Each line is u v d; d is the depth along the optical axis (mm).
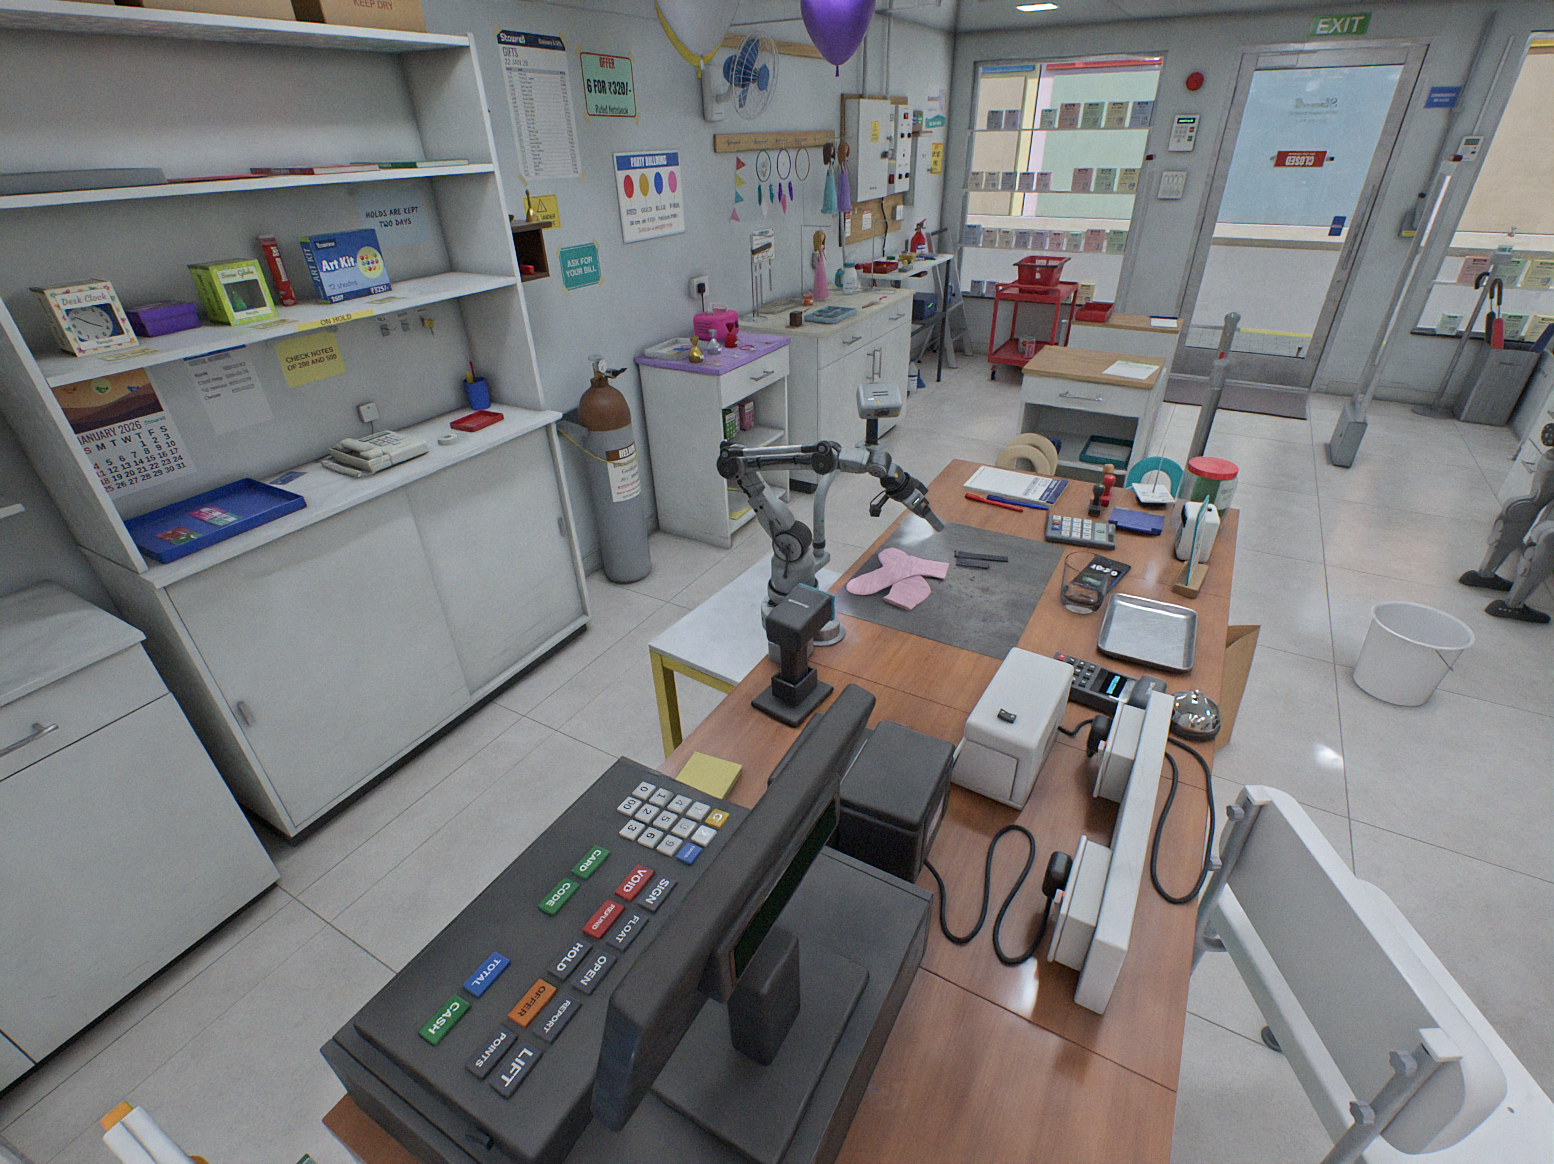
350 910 1892
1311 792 2156
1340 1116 995
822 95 4008
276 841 2083
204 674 1717
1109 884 761
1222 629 1331
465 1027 631
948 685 1215
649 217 3078
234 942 1822
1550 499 2827
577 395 2979
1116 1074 713
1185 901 866
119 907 1584
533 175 2544
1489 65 4149
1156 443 4502
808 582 1551
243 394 1926
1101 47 4967
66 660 1408
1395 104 4428
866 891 772
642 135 2940
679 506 3508
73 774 1455
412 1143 630
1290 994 1133
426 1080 597
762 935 497
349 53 1946
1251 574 3191
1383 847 1987
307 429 2089
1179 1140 1426
